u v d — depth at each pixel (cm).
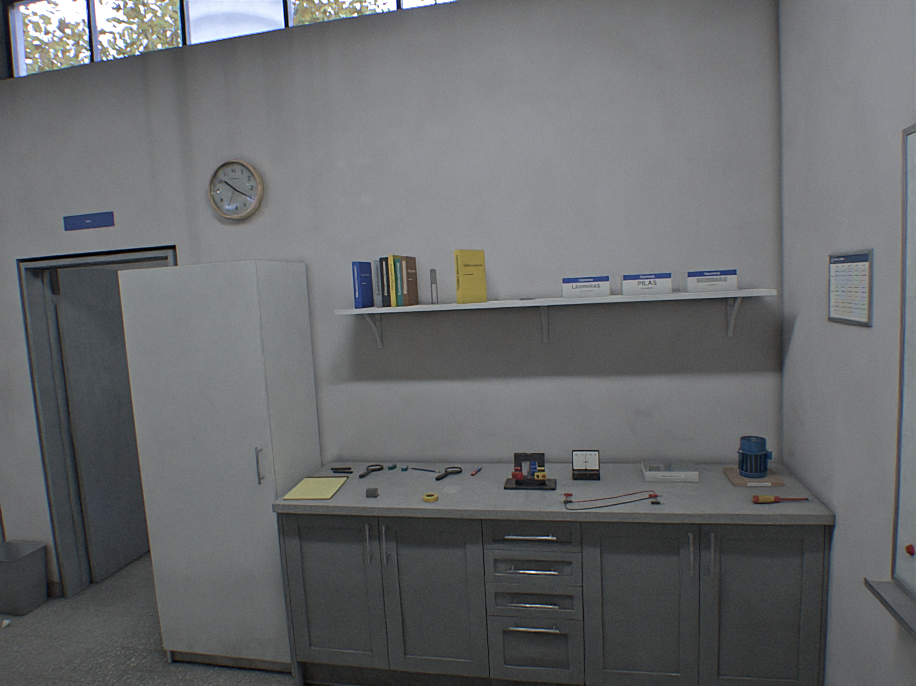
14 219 338.8
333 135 294.6
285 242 306.2
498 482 267.1
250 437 266.6
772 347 265.2
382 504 247.2
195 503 276.6
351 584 256.9
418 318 296.6
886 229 167.9
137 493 421.2
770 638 223.8
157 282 267.2
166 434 275.5
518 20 270.8
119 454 405.4
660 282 252.8
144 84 312.2
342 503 250.7
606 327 278.9
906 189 152.1
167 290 266.7
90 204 327.2
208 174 310.6
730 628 226.4
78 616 340.4
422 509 241.0
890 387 168.8
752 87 254.6
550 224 278.6
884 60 163.7
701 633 228.1
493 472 281.8
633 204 270.2
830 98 201.5
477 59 276.5
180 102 309.2
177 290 265.6
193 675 282.2
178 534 280.6
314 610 262.1
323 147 296.3
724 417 272.8
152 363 272.6
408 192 290.3
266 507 269.1
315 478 284.3
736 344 268.1
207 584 280.6
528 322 285.9
